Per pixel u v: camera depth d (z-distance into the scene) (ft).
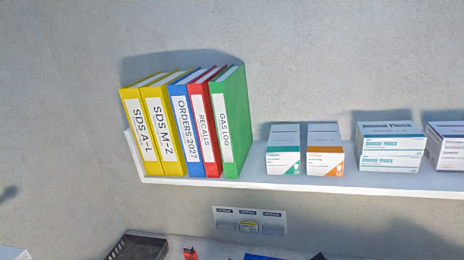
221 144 2.342
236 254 3.924
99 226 4.160
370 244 3.466
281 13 2.481
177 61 2.991
